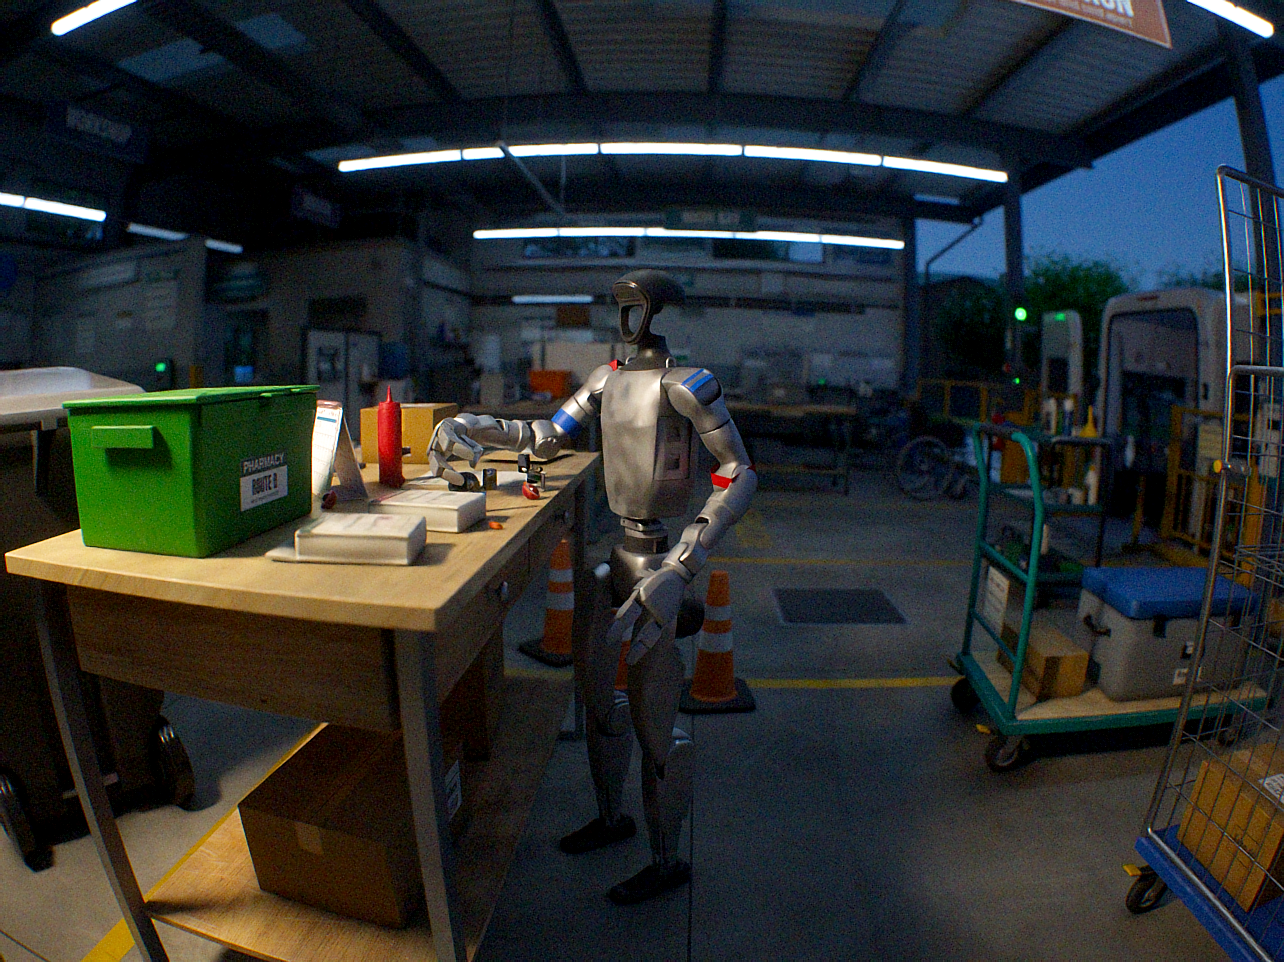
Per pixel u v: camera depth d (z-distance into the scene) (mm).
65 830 1400
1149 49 4492
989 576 2263
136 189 7880
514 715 2048
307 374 6301
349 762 1337
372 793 1235
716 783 2069
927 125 7132
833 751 2241
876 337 11707
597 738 1704
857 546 5065
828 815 1872
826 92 7292
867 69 6497
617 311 11952
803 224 10918
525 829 1809
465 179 11678
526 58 6643
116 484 914
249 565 913
